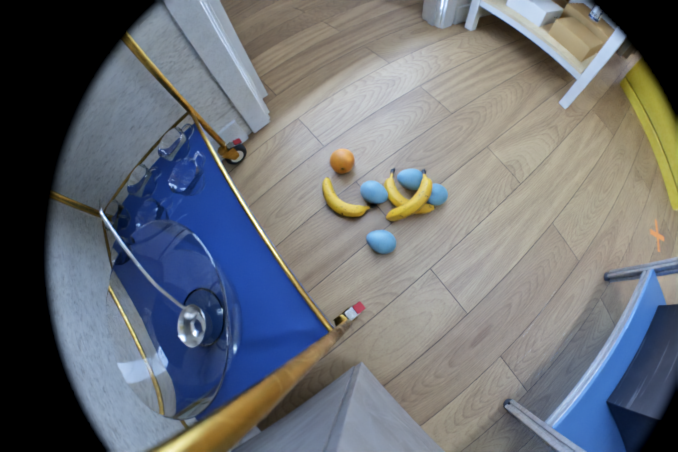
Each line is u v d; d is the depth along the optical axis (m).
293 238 0.679
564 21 0.509
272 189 0.706
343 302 0.649
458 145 0.718
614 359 0.385
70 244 0.314
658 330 0.346
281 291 0.422
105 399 0.237
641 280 0.442
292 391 0.610
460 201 0.687
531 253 0.658
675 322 0.297
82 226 0.379
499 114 0.739
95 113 0.268
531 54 0.805
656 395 0.236
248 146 0.735
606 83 0.796
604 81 0.798
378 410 0.335
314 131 0.736
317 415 0.307
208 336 0.360
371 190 0.637
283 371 0.155
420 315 0.639
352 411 0.261
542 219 0.674
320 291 0.654
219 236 0.442
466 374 0.609
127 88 0.306
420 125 0.731
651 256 0.642
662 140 0.625
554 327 0.620
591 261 0.649
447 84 0.762
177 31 0.298
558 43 0.583
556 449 0.317
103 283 0.396
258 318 0.415
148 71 0.322
